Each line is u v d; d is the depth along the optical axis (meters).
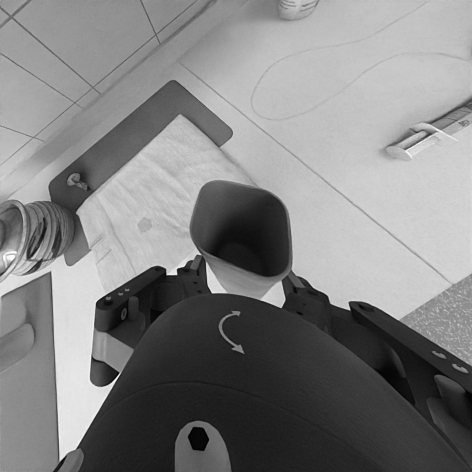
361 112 0.298
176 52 0.485
